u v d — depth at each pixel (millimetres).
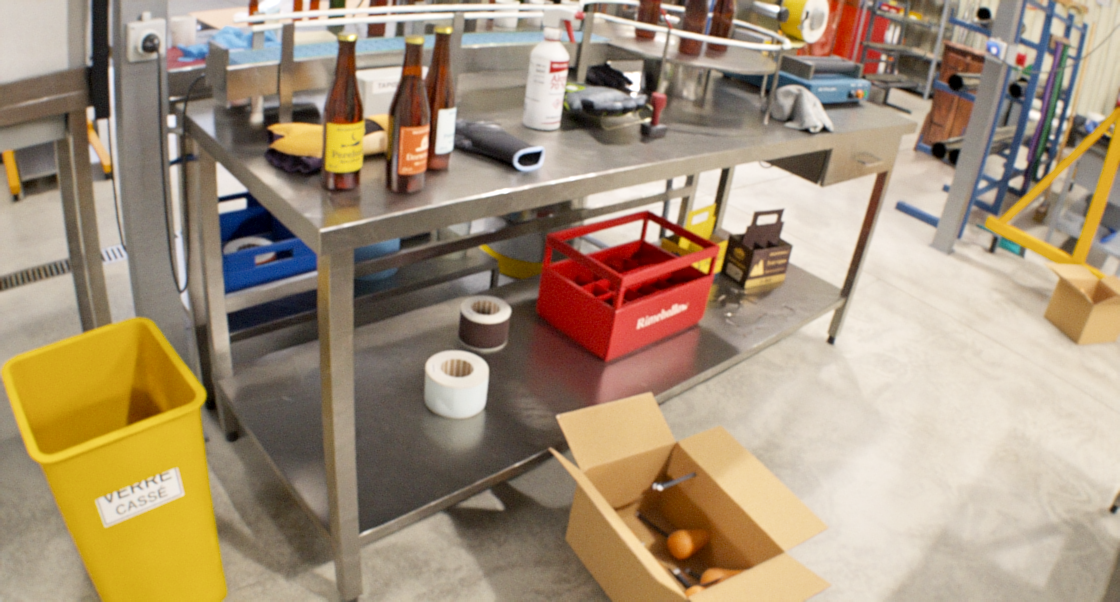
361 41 1425
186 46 1856
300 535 1559
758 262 2449
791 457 2038
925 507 1893
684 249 2347
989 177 5157
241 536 1519
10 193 2823
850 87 2189
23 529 1357
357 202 1052
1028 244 3557
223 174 3255
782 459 2026
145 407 1354
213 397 1851
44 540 1352
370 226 1014
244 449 1763
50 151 3032
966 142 3397
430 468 1537
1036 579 1647
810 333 2683
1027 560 1713
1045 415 2376
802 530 1474
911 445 2144
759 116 1858
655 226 3346
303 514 1615
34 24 1148
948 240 3604
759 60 1885
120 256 2487
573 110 1491
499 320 1917
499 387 1819
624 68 2128
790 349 2563
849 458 2059
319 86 1302
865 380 2445
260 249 1912
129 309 2203
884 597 1593
